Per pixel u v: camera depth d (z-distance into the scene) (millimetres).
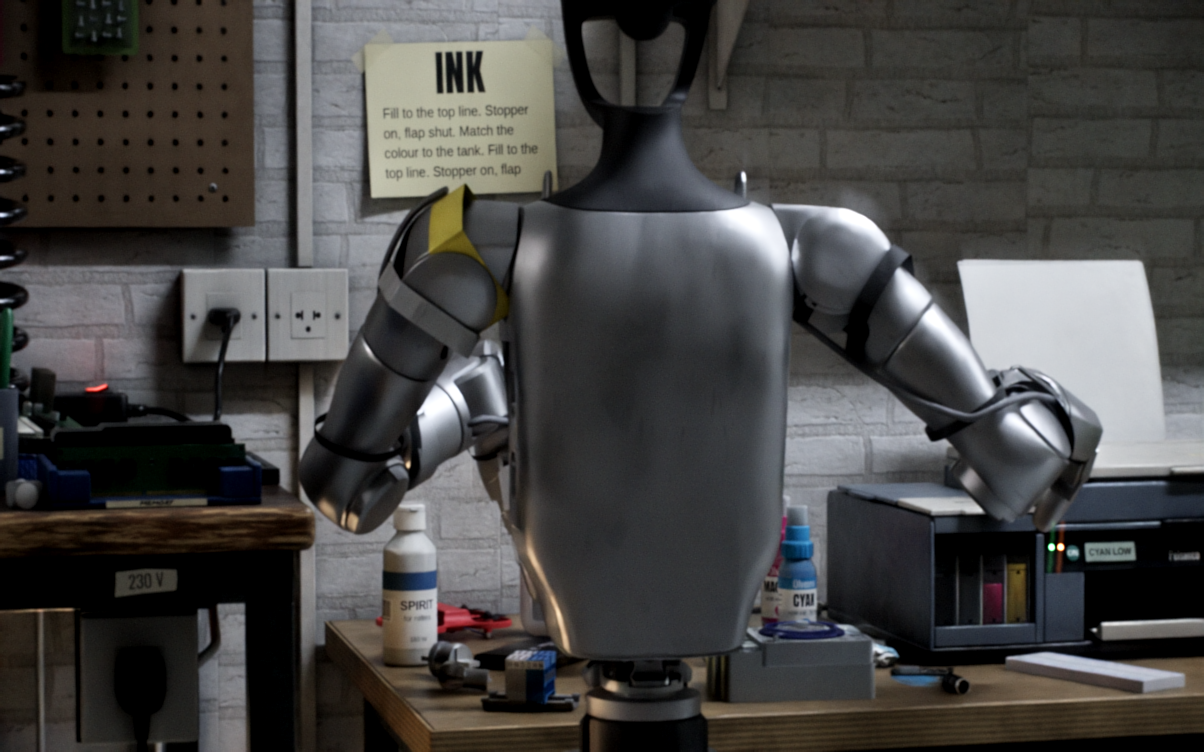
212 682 2709
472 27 2744
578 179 2778
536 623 2590
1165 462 2464
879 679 2333
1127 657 2455
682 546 1876
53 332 2655
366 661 2452
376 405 1926
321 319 2689
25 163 2515
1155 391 2765
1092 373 2753
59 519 1787
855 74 2846
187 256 2684
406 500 2749
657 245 1860
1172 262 2944
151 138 2648
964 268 2760
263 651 1833
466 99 2741
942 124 2872
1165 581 2611
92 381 2666
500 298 1883
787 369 1895
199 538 1809
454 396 2061
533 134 2760
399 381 1916
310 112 2697
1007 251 2897
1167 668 2389
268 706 1835
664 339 1859
